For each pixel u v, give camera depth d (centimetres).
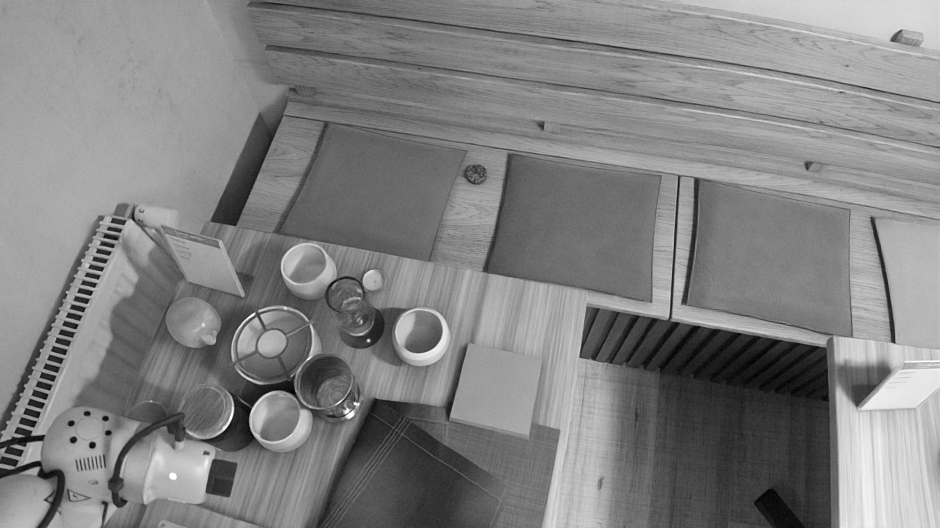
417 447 93.2
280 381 94.1
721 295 132.7
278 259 109.8
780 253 136.4
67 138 105.7
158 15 124.6
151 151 131.2
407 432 94.4
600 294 137.0
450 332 103.0
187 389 99.3
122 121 120.0
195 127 146.2
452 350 101.6
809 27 111.3
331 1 128.0
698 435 166.4
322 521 87.7
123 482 56.2
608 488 160.7
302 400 87.7
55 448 54.8
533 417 96.5
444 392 98.5
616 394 171.8
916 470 91.0
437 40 131.9
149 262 121.8
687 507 158.1
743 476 161.2
